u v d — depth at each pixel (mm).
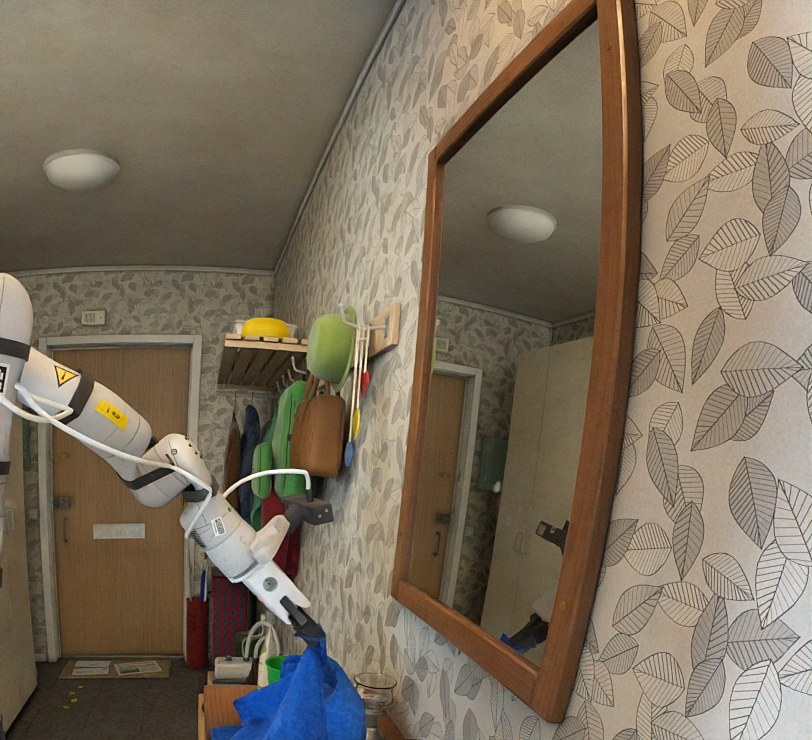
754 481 303
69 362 3003
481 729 752
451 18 509
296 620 834
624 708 469
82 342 2864
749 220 236
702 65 198
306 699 901
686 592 385
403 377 976
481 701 751
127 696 3289
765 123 181
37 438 3106
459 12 482
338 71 968
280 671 1009
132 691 3360
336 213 1384
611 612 481
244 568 780
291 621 858
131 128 1272
